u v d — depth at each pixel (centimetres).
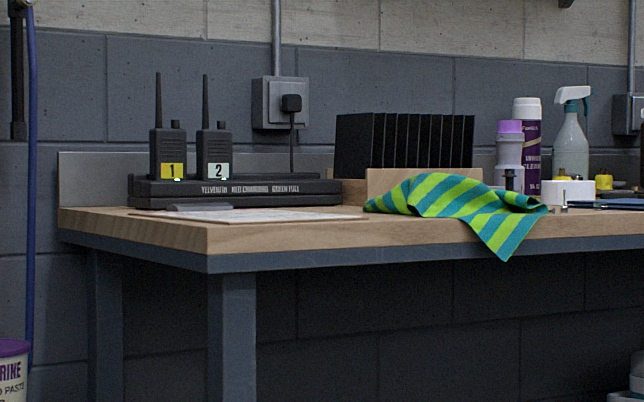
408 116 192.6
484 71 237.6
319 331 217.8
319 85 215.5
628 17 258.5
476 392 240.0
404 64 226.3
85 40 189.9
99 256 181.5
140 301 197.3
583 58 253.0
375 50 222.3
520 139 201.6
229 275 136.8
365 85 221.3
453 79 233.2
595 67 255.1
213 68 203.1
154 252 146.6
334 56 217.1
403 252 146.2
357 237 142.1
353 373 222.6
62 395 190.4
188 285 202.2
